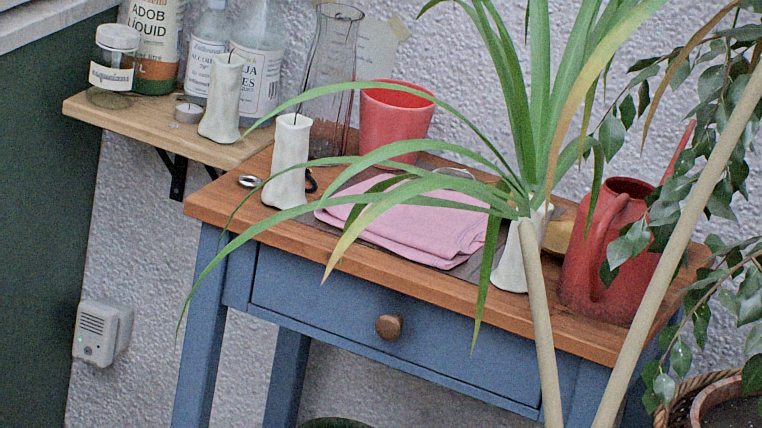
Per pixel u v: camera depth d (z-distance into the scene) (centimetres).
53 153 306.0
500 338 257.9
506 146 292.9
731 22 274.7
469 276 260.7
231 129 291.5
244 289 271.2
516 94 193.1
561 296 259.2
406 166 204.7
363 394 314.4
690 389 267.1
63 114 296.8
